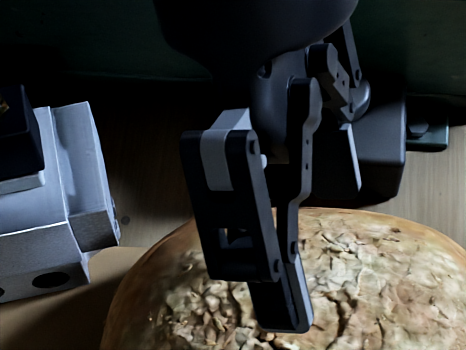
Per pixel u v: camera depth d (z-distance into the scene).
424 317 0.479
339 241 0.508
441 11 0.555
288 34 0.349
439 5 0.551
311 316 0.407
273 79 0.365
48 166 0.541
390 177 0.597
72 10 0.585
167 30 0.367
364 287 0.486
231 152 0.339
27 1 0.581
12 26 0.604
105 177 0.577
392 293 0.485
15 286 0.581
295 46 0.353
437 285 0.492
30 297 0.599
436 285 0.492
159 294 0.506
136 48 0.613
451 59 0.594
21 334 0.588
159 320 0.497
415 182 0.627
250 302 0.486
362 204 0.621
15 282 0.576
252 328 0.478
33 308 0.596
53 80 0.654
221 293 0.493
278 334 0.474
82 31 0.603
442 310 0.483
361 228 0.521
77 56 0.627
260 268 0.360
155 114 0.654
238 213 0.351
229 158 0.341
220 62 0.357
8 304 0.597
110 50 0.618
